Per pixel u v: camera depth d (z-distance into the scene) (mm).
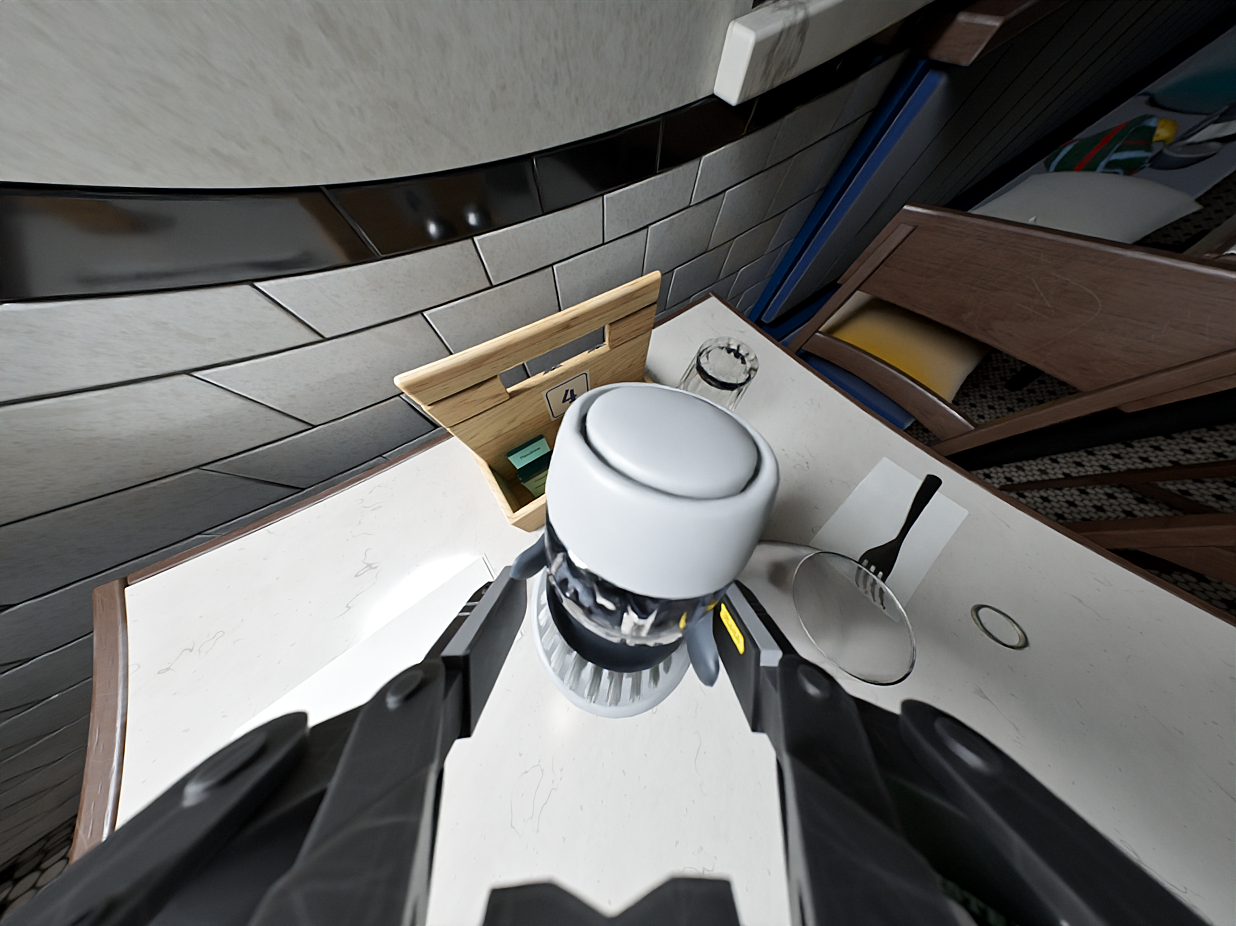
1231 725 259
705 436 58
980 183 1293
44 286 183
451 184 223
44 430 222
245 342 226
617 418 60
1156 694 261
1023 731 242
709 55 281
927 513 306
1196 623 285
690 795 208
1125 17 802
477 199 237
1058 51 693
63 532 270
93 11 150
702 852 200
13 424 215
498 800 202
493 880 191
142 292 195
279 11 162
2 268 177
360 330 256
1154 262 397
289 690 222
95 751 215
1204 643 279
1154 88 1391
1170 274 395
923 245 472
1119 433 808
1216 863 229
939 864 51
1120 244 407
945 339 696
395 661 226
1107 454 1253
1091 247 412
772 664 66
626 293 181
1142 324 412
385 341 271
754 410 356
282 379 252
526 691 223
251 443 278
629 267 389
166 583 248
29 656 342
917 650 255
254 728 54
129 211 176
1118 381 431
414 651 229
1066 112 1163
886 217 775
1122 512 1151
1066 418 456
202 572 251
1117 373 430
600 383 246
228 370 233
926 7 434
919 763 53
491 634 75
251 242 196
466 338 315
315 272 217
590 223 309
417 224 227
